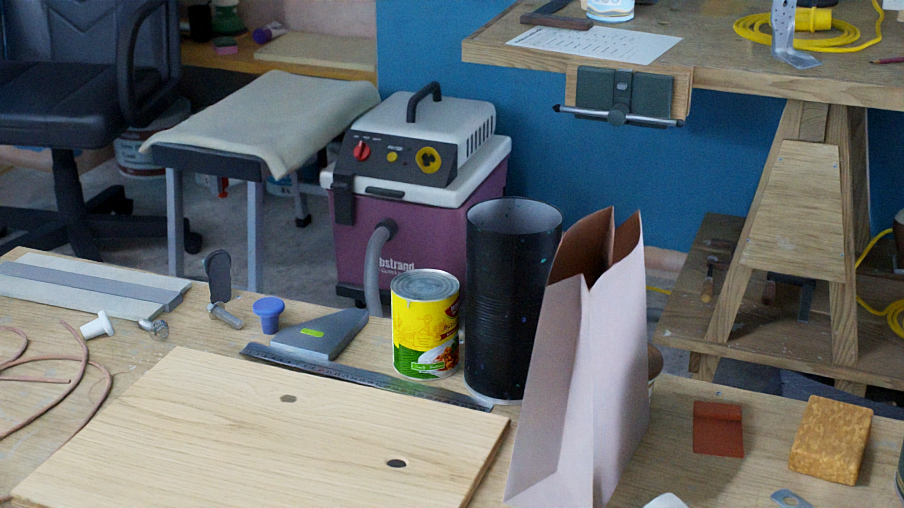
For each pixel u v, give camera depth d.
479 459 1.087
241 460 1.086
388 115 2.836
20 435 1.148
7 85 2.985
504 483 1.078
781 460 1.111
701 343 2.357
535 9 2.462
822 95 2.026
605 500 1.042
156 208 3.597
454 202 2.660
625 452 1.080
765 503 1.052
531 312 1.150
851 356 2.266
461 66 3.122
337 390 1.195
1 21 3.234
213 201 3.646
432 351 1.221
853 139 2.640
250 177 2.651
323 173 2.765
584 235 1.054
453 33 3.089
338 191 2.741
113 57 3.199
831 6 2.476
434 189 2.671
